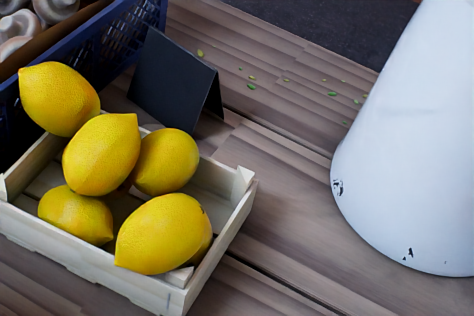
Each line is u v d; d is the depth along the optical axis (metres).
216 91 0.811
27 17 0.819
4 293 0.663
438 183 0.679
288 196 0.789
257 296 0.700
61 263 0.686
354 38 2.270
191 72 0.792
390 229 0.733
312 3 2.363
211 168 0.743
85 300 0.671
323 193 0.799
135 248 0.605
